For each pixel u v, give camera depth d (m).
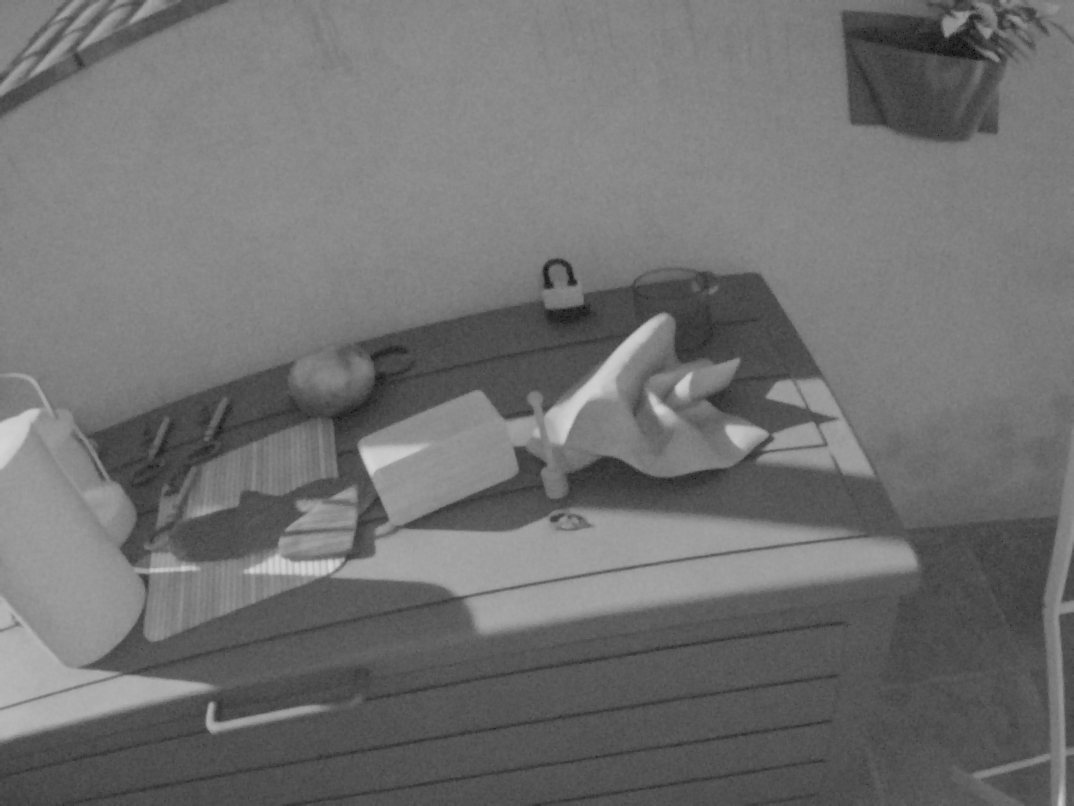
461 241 0.887
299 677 0.700
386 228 0.860
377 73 0.675
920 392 1.089
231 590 0.755
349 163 0.776
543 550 0.700
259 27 0.596
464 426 0.699
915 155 0.755
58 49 1.720
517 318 0.916
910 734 1.146
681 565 0.668
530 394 0.643
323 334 0.985
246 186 0.780
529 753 0.851
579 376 0.826
